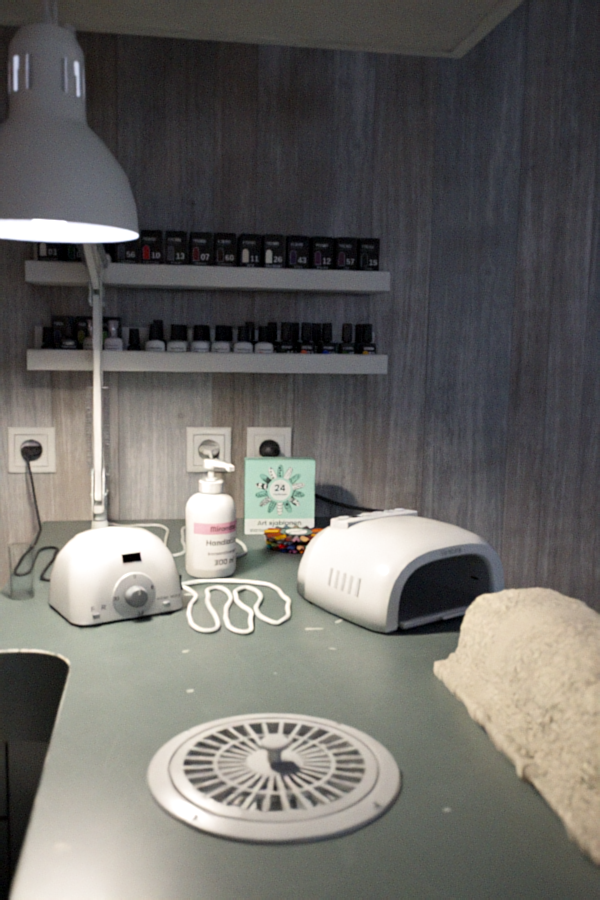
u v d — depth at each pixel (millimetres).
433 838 577
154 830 580
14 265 1469
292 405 1576
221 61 1480
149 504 1558
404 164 1552
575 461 1679
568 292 1632
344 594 1013
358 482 1615
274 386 1567
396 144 1545
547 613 789
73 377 1509
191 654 902
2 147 812
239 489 1581
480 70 1552
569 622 761
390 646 936
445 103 1550
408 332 1593
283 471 1448
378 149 1542
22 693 913
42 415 1509
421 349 1601
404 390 1606
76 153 820
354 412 1596
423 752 697
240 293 1536
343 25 1102
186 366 1428
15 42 837
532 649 737
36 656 907
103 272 1357
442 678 845
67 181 808
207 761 664
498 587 1082
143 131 1475
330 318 1567
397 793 632
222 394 1554
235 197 1513
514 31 1553
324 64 1508
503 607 821
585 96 1589
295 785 658
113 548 1001
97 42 1445
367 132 1535
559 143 1592
